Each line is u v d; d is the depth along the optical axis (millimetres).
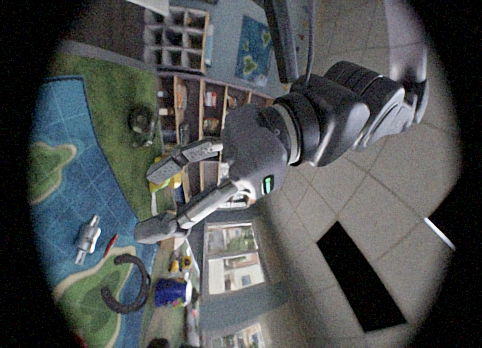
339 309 847
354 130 50
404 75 84
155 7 135
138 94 193
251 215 3125
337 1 783
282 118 54
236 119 64
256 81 1579
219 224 2711
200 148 80
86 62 62
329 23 1011
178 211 54
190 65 1233
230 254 2172
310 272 1414
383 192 676
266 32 1211
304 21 1150
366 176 843
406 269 386
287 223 2139
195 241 2113
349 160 1034
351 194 997
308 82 56
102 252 107
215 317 1252
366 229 793
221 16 1007
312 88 53
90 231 81
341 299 866
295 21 1164
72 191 68
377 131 50
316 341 961
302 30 1247
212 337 1050
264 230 2693
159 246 327
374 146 763
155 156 315
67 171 62
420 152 386
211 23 1029
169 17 725
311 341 1032
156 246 300
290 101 52
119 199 160
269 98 1633
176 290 262
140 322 148
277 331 1155
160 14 701
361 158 899
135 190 218
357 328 584
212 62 1308
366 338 464
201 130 1549
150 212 287
